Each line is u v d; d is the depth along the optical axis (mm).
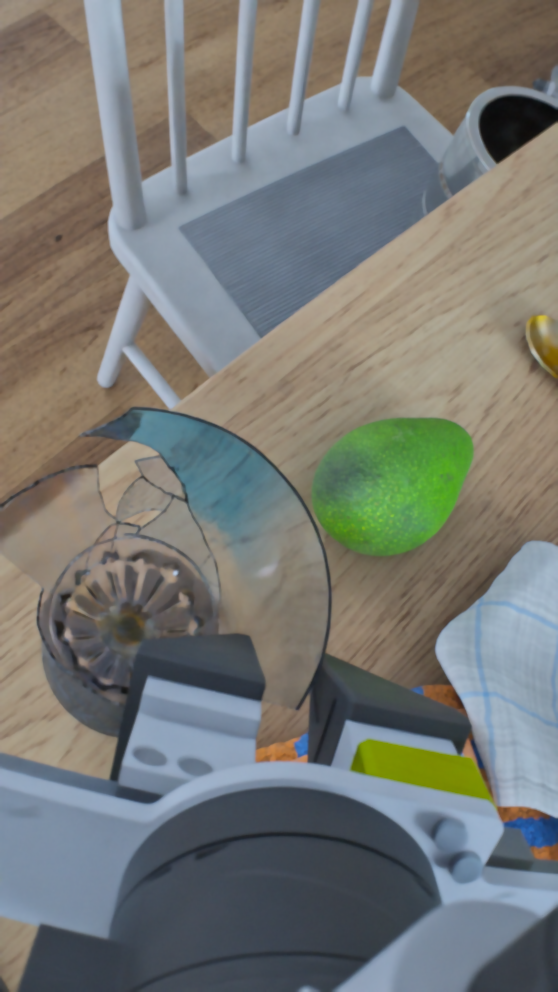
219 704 147
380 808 119
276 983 76
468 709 312
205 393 377
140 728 139
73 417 1138
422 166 809
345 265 755
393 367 399
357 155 798
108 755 323
